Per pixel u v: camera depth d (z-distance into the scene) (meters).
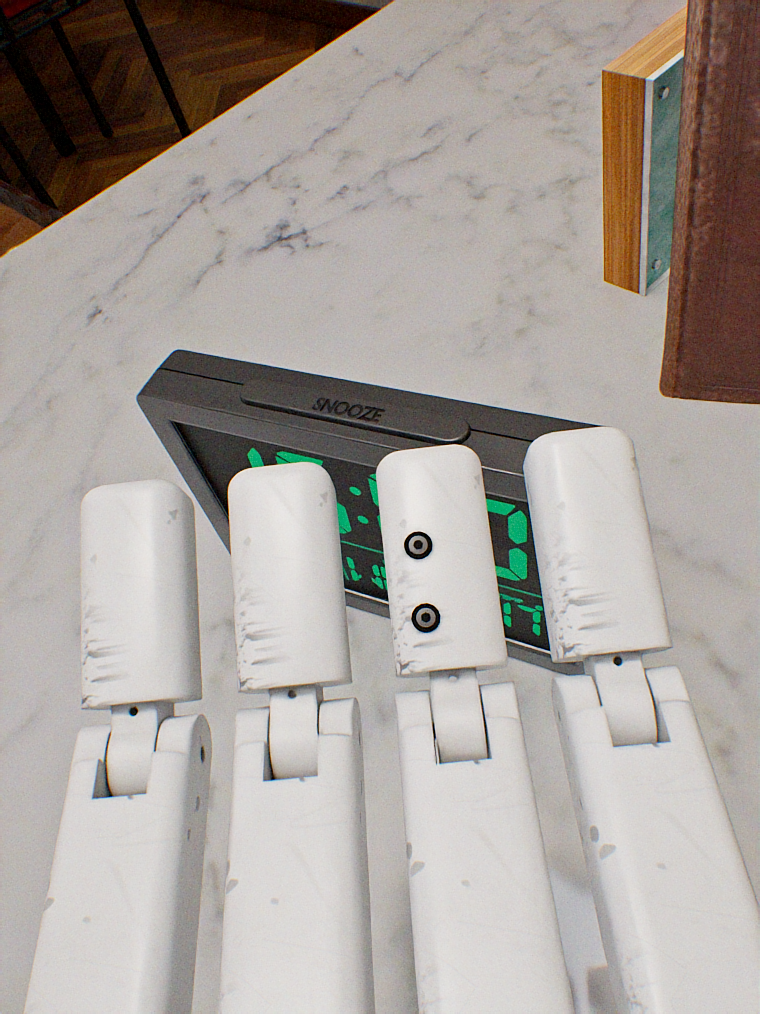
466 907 0.086
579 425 0.215
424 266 0.443
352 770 0.098
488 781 0.094
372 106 0.566
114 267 0.510
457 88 0.556
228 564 0.346
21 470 0.411
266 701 0.302
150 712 0.105
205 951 0.254
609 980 0.227
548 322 0.395
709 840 0.088
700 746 0.095
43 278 0.520
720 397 0.341
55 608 0.352
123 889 0.091
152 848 0.094
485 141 0.507
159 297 0.480
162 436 0.278
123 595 0.107
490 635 0.103
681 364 0.336
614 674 0.102
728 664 0.274
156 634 0.105
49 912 0.091
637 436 0.341
